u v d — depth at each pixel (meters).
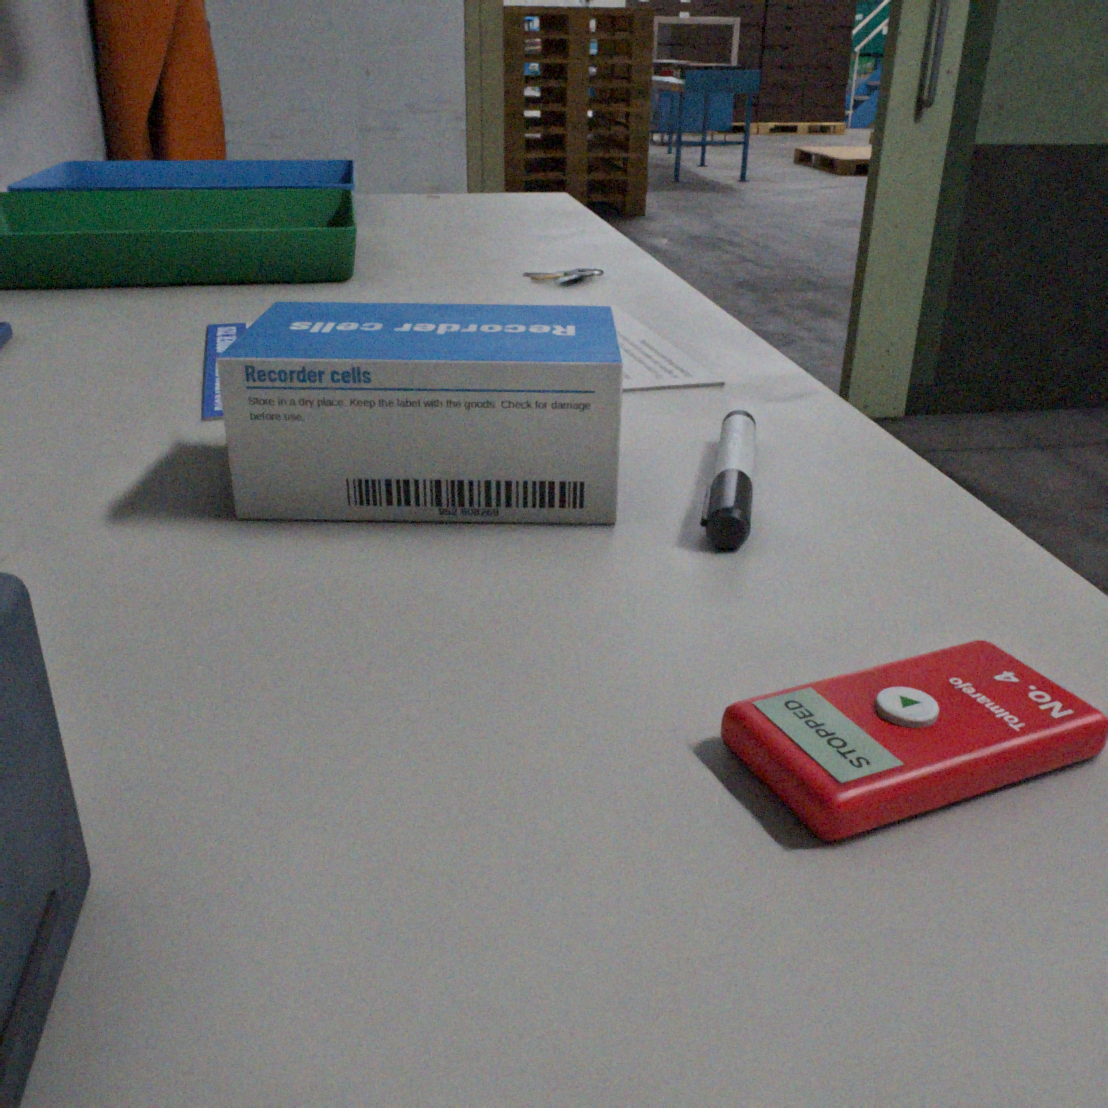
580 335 0.459
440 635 0.368
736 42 12.506
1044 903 0.256
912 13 2.963
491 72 2.820
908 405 3.484
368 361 0.423
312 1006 0.227
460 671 0.347
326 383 0.427
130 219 1.066
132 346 0.704
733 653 0.359
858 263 3.303
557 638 0.367
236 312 0.794
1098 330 3.485
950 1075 0.213
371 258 0.993
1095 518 2.795
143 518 0.454
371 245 1.055
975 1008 0.228
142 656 0.353
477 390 0.428
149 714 0.323
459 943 0.243
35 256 0.839
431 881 0.261
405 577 0.407
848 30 13.882
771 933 0.247
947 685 0.315
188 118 1.792
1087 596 0.400
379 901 0.254
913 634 0.372
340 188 1.124
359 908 0.252
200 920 0.248
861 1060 0.216
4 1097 0.192
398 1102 0.207
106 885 0.258
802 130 14.222
